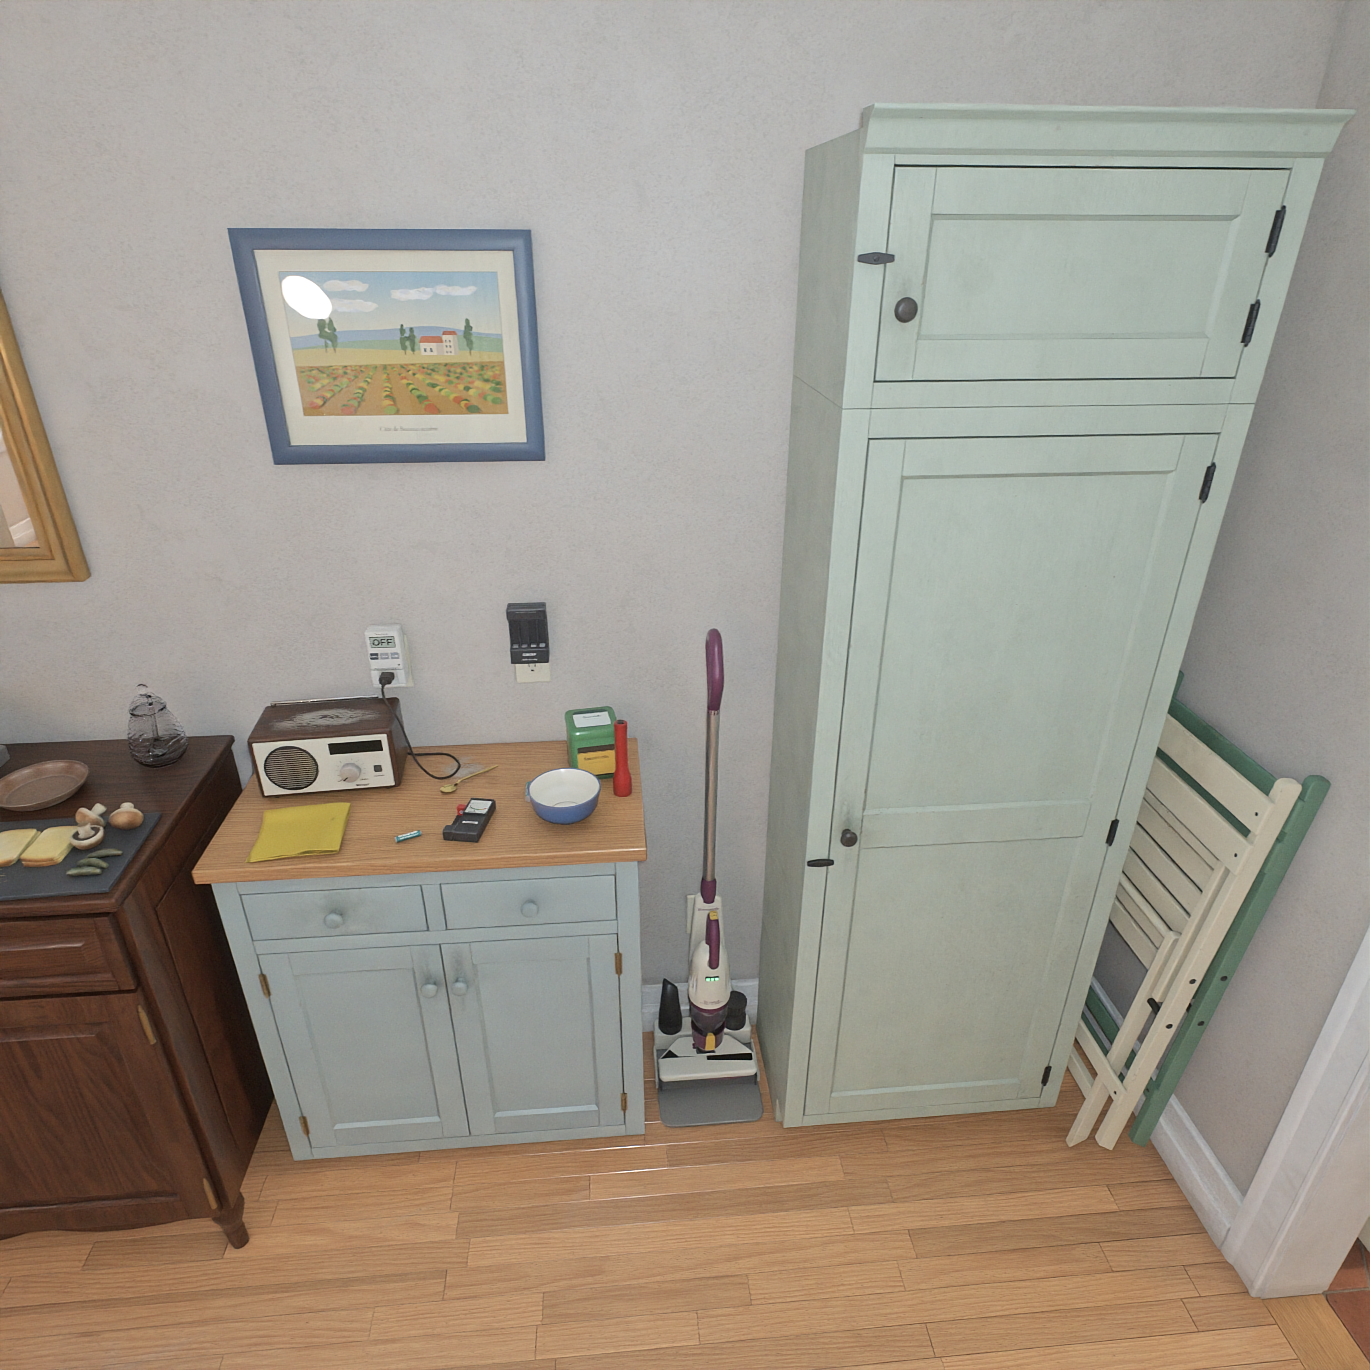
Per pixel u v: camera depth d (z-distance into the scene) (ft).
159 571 5.328
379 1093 5.812
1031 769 5.043
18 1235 5.486
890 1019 5.859
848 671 4.627
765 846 6.652
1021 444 4.163
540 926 5.267
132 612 5.427
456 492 5.268
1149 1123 5.987
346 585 5.466
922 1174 6.204
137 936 4.557
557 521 5.399
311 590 5.462
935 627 4.582
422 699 5.860
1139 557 4.504
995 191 3.673
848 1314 5.399
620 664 5.869
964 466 4.187
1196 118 3.551
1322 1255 5.316
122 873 4.482
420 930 5.204
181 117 4.335
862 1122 6.567
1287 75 4.661
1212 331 4.005
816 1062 5.950
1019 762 5.014
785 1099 6.114
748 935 7.036
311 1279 5.573
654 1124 6.549
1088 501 4.344
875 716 4.784
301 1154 5.976
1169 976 5.519
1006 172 3.645
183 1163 5.209
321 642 5.620
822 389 4.366
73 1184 5.219
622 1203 6.014
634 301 4.882
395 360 4.871
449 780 5.612
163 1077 4.888
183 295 4.681
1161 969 5.635
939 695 4.768
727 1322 5.358
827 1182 6.151
